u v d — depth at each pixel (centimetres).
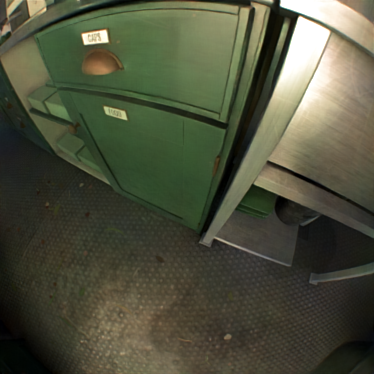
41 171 97.9
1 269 57.1
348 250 75.8
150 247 77.8
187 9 12.3
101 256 73.3
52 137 84.0
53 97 51.8
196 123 25.8
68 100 34.8
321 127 19.3
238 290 68.1
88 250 74.1
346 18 5.4
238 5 10.5
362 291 59.5
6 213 77.7
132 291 66.0
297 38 10.3
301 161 25.6
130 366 45.2
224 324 59.4
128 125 33.5
